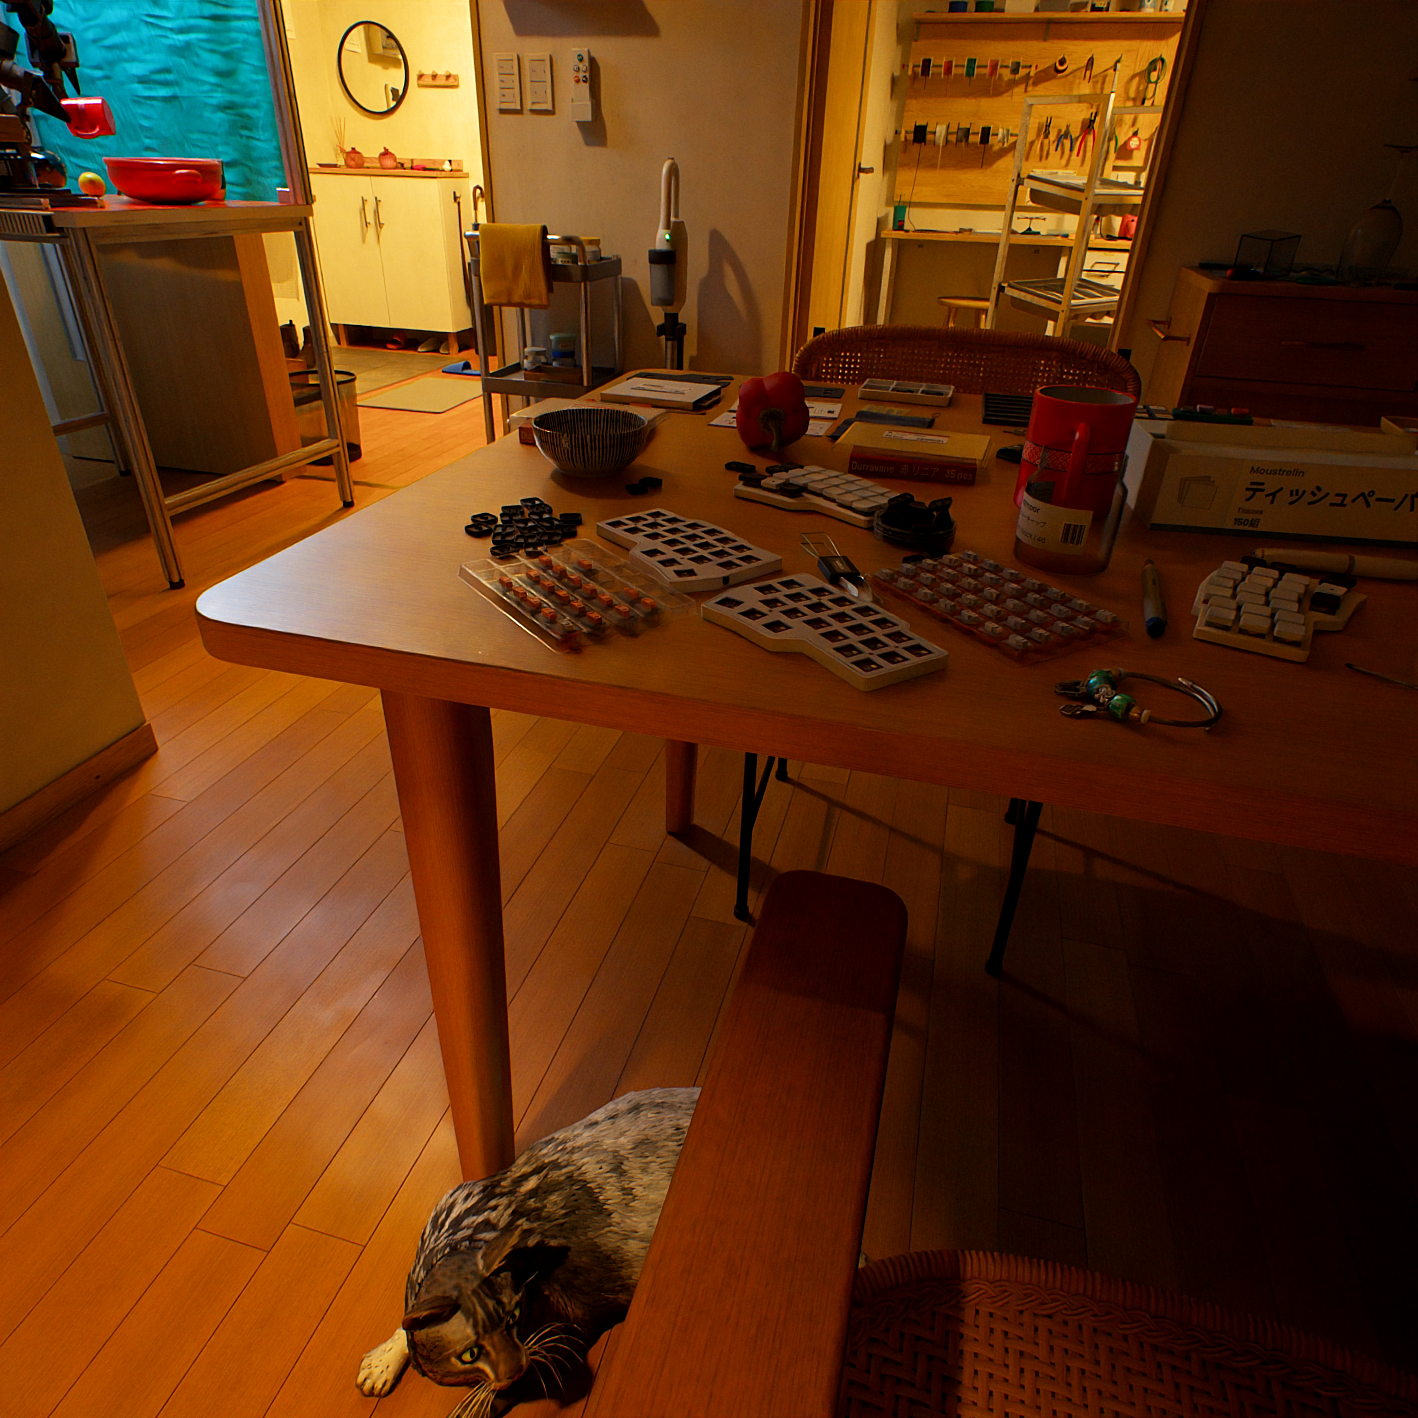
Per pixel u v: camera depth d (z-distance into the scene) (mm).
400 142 5184
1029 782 464
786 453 933
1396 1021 1250
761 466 889
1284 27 1975
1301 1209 1016
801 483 788
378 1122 1075
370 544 679
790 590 603
